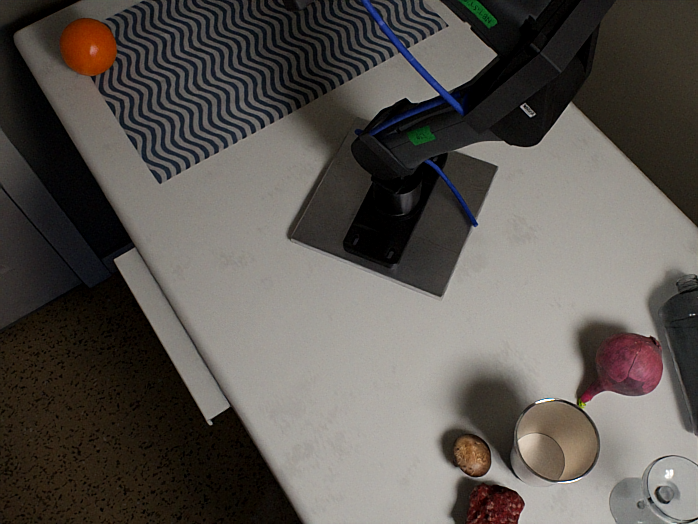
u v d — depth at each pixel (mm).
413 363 896
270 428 867
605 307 918
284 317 927
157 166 1031
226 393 894
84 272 1849
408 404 874
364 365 897
